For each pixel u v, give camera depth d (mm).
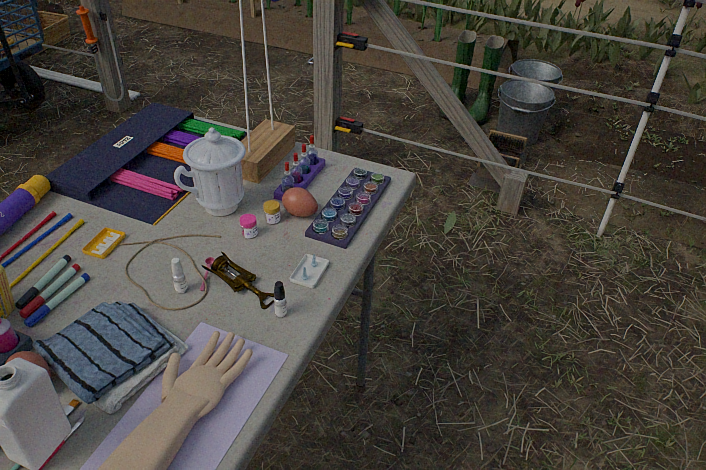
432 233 2391
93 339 951
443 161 2796
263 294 1075
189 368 929
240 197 1239
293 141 1456
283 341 1003
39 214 1239
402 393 1807
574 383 1853
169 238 1191
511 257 2295
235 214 1259
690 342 1994
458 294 2135
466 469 1624
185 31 3892
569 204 2534
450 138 2957
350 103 3201
